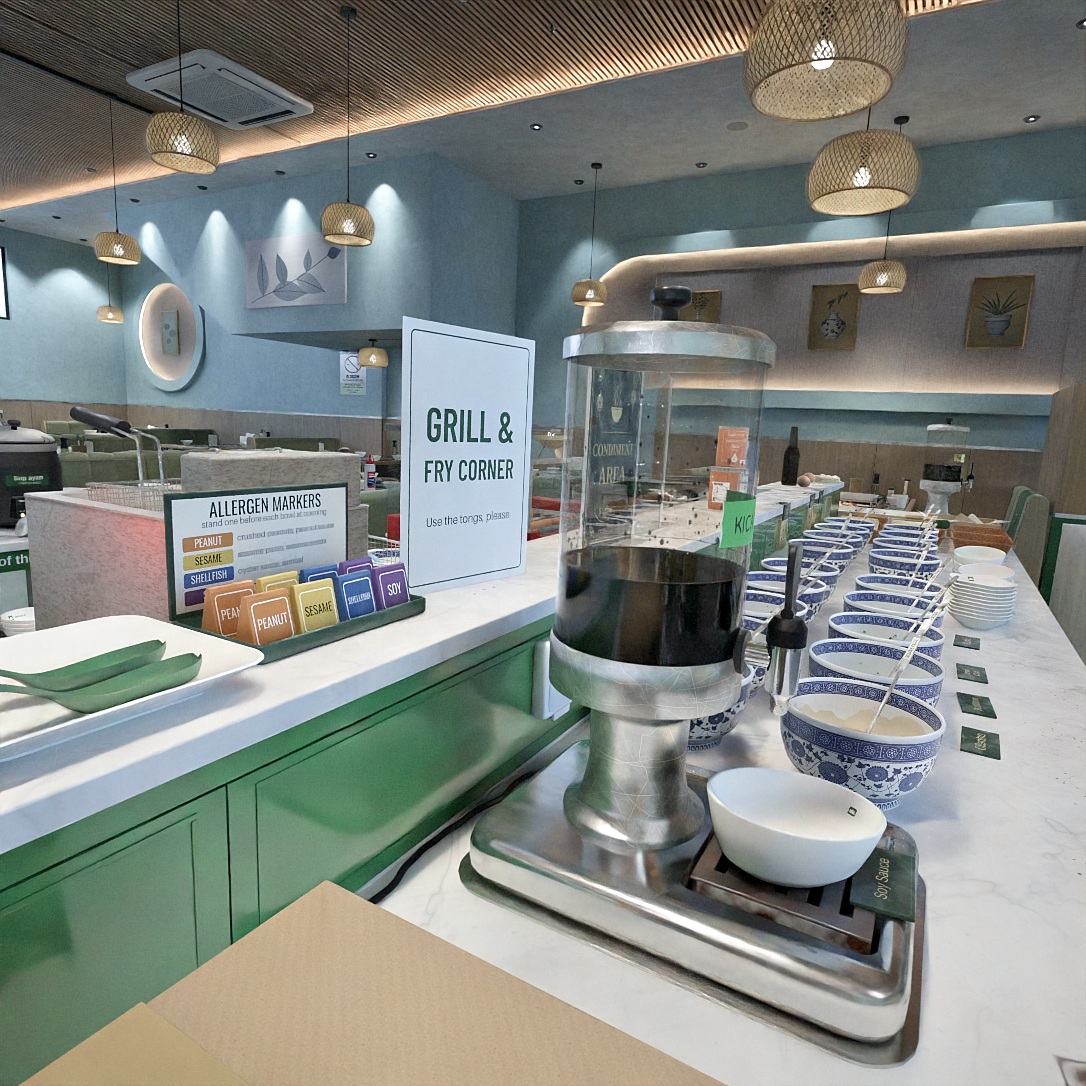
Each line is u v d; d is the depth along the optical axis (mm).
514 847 588
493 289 6951
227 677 476
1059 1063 457
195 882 447
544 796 669
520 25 4124
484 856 593
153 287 10172
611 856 581
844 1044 460
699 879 560
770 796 624
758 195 6027
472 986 297
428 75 4779
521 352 855
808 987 467
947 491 3287
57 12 4220
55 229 9307
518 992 295
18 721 419
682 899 532
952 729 982
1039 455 5261
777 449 6192
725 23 4026
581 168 6183
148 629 561
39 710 436
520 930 554
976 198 5272
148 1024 271
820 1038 464
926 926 581
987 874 655
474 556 842
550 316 7150
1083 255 4990
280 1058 260
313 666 550
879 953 486
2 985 356
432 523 782
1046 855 690
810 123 5076
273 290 7064
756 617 1173
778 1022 475
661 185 6427
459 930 551
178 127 3160
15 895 356
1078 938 575
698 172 6145
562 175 6380
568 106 4989
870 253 5647
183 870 440
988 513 5468
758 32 2144
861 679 894
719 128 5232
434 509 781
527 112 5117
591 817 617
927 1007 498
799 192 5866
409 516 754
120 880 404
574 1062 264
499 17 4067
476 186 6515
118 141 6256
